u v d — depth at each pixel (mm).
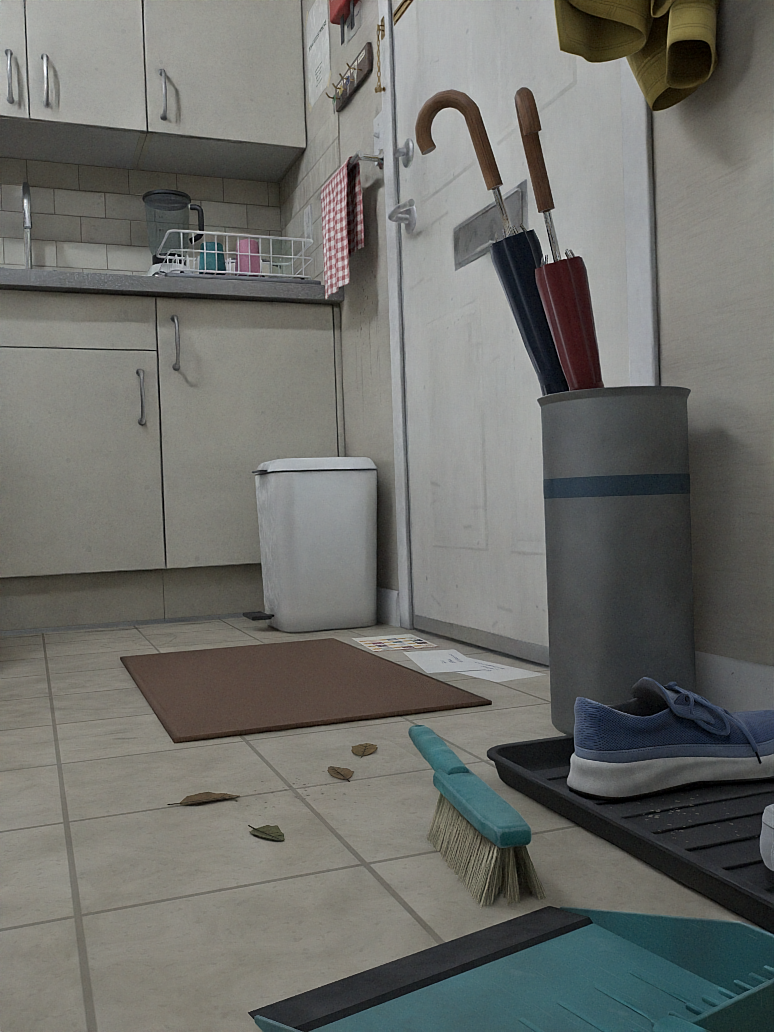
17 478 2323
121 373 2412
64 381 2362
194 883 751
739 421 1177
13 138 2707
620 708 968
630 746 904
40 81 2587
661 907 677
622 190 1386
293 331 2574
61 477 2360
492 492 1809
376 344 2369
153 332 2440
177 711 1369
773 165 1109
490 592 1833
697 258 1239
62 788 1025
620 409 1119
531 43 1606
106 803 966
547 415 1188
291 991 578
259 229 3128
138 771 1081
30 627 2395
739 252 1166
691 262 1250
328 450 2610
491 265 1778
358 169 2307
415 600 2192
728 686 1195
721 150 1189
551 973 580
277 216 3148
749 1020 468
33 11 2580
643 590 1121
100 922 685
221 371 2504
